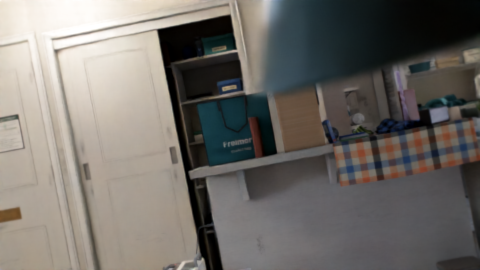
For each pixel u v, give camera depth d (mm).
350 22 212
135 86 4980
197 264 3218
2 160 5003
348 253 3320
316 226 3328
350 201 3319
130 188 4983
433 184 3297
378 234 3312
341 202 3321
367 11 209
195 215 5730
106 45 4991
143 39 4976
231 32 5711
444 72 5864
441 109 3071
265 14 247
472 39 199
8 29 4997
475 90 5851
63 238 4980
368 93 4859
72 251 4958
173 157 4985
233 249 3349
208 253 5213
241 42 4890
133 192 4982
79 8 4969
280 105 3104
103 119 4993
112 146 4990
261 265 3342
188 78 5731
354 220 3318
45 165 4986
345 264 3320
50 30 4981
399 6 206
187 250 4962
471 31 201
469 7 203
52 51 4965
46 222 4986
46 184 4986
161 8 4937
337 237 3322
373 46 207
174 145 4966
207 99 5211
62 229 4980
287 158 3045
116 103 4988
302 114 3094
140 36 4978
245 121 3170
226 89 5263
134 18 4931
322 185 3326
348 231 3319
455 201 3292
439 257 3296
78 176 4981
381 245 3311
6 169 5002
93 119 4997
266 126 3172
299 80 224
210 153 3167
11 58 4998
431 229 3298
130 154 4983
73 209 4974
